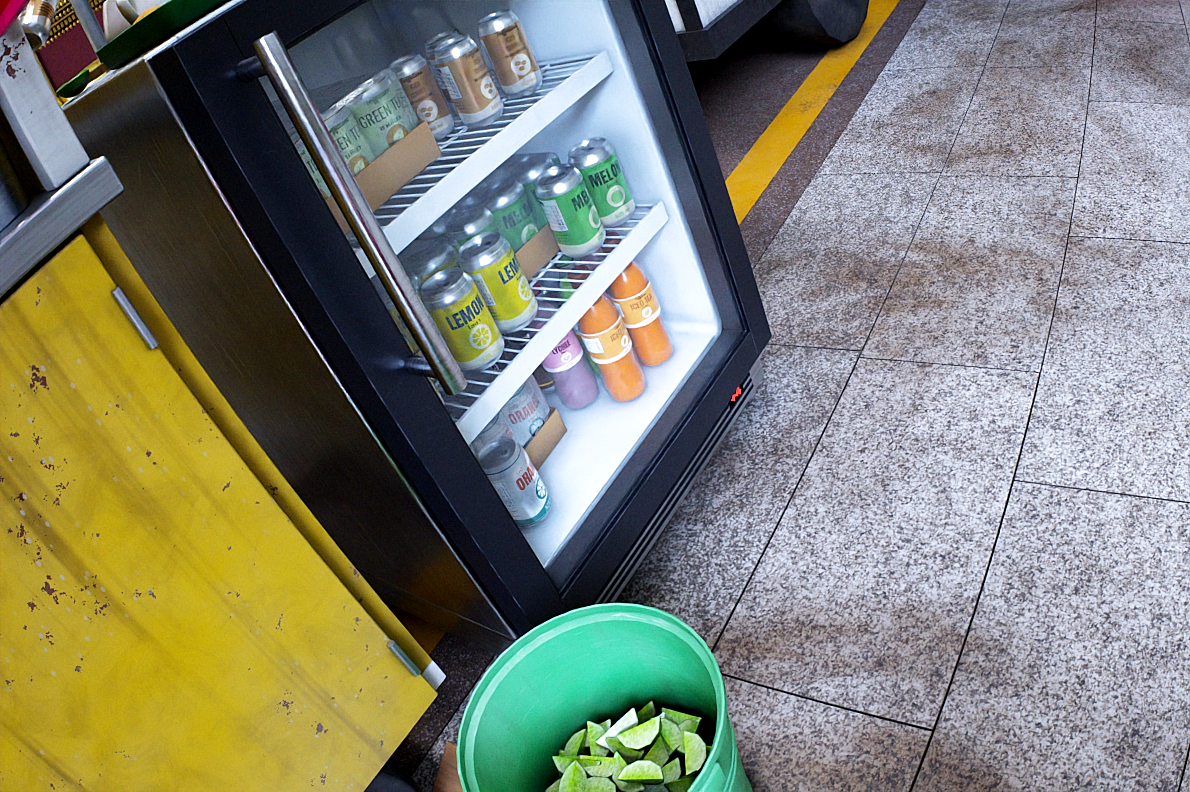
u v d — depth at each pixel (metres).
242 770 0.633
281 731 0.662
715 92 2.516
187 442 0.578
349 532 1.126
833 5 2.287
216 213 0.695
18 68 0.437
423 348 0.720
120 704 0.545
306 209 0.670
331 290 0.701
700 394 1.177
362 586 0.737
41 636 0.493
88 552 0.522
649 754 0.815
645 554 1.173
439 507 0.859
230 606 0.617
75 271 0.495
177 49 0.557
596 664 0.868
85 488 0.517
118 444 0.535
